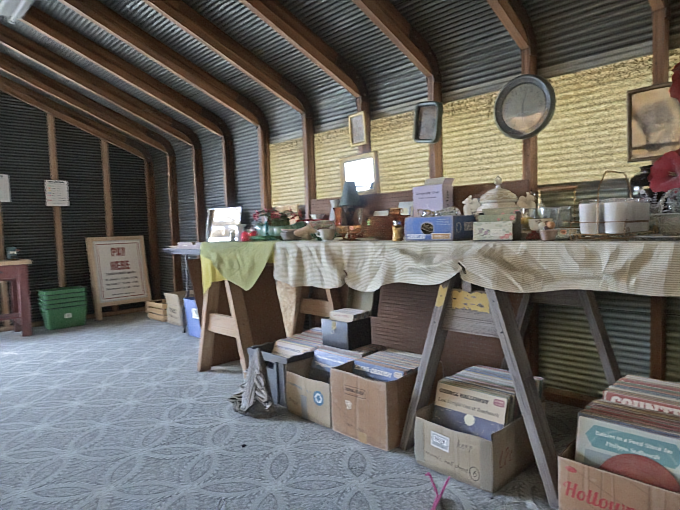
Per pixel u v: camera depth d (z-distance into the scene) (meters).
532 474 1.879
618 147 2.397
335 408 2.313
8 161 5.153
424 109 3.060
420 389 2.027
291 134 4.171
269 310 3.974
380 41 3.065
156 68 4.086
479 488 1.785
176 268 5.726
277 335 3.962
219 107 4.521
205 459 2.092
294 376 2.533
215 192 5.111
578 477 1.540
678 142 2.135
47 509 1.749
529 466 1.941
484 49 2.823
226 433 2.352
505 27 2.481
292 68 3.603
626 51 2.344
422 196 2.913
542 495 1.734
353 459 2.048
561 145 2.590
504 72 2.782
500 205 2.485
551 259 1.694
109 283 5.634
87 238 5.572
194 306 4.449
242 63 3.466
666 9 2.140
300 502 1.746
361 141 3.463
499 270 1.744
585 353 2.578
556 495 1.648
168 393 2.961
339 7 2.861
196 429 2.411
